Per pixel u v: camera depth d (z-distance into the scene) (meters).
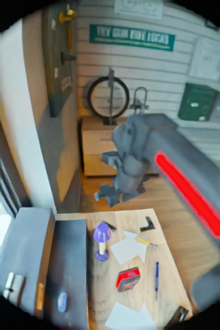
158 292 0.387
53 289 0.325
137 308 0.352
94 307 0.350
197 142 1.992
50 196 0.523
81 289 0.332
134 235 0.534
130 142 0.259
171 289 0.393
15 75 0.297
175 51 1.323
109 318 0.328
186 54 1.344
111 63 1.338
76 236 0.447
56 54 0.477
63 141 0.751
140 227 0.558
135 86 1.487
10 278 0.264
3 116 0.344
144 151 0.241
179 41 1.269
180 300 0.367
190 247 1.131
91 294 0.376
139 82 1.468
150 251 0.489
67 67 0.714
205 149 2.079
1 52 0.263
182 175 0.172
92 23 1.120
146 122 0.222
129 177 0.322
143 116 0.241
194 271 0.978
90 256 0.464
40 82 0.399
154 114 0.250
